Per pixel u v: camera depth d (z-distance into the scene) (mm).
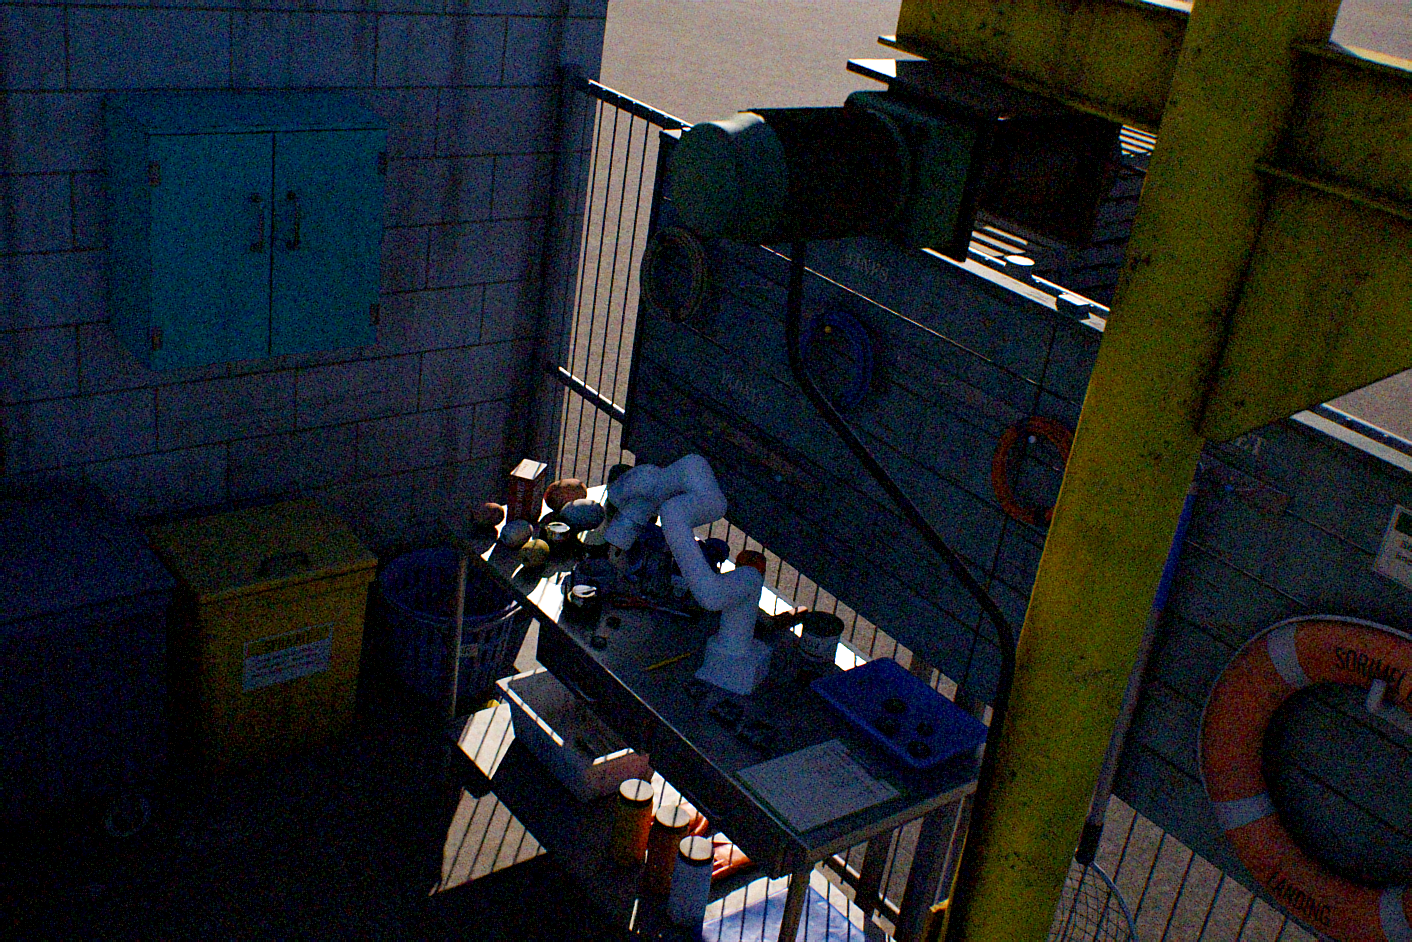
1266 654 2754
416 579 5053
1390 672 2569
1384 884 2757
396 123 4294
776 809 3114
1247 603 2881
